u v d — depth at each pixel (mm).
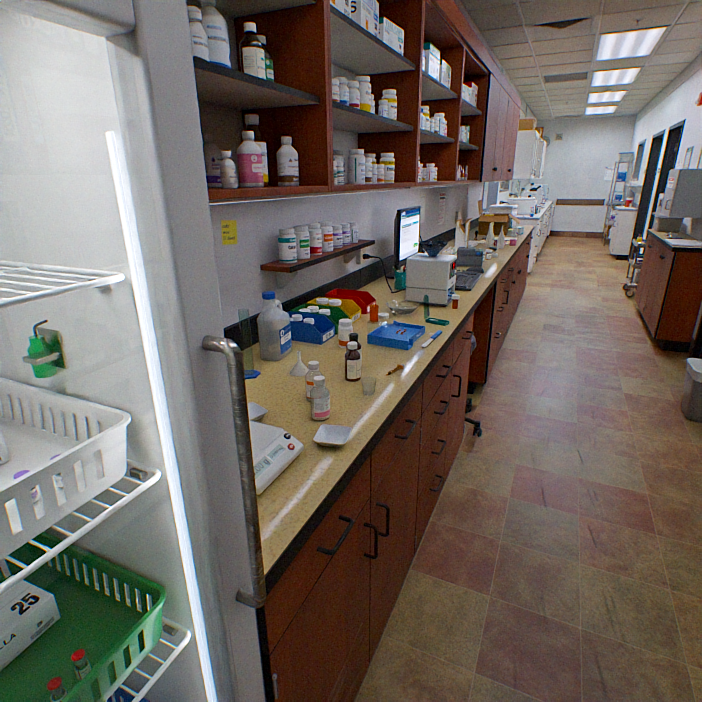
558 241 10833
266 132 1405
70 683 575
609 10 3754
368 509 1137
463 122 3500
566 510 2112
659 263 4254
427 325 1829
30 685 573
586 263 8070
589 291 6112
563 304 5506
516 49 4873
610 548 1894
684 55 5194
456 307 2077
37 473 424
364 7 1543
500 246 3767
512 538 1952
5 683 576
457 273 2727
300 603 842
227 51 1071
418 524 1723
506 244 3997
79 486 518
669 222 4657
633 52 5029
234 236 1488
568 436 2712
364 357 1509
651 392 3250
